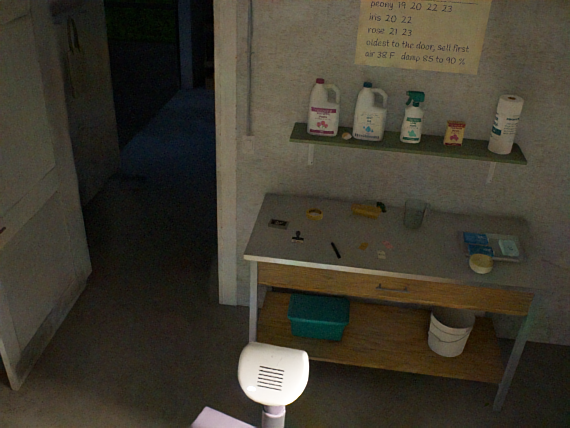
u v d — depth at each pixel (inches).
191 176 216.67
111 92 205.23
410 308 141.24
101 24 190.48
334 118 114.44
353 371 132.82
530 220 126.37
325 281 112.61
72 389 124.70
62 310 142.16
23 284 122.31
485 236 117.50
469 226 123.01
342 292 113.35
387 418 121.19
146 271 163.61
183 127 258.92
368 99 111.67
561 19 104.24
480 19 106.49
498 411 123.57
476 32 107.79
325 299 133.20
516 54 108.80
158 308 149.76
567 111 112.78
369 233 119.07
